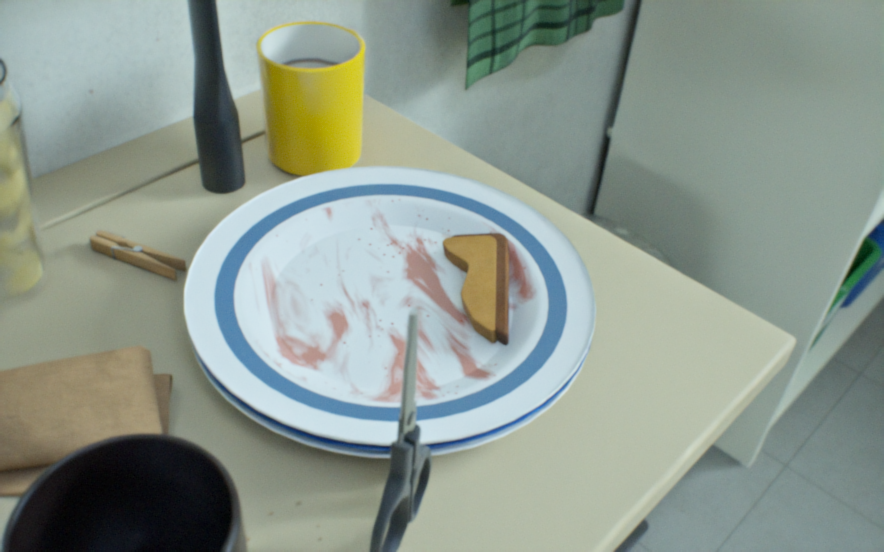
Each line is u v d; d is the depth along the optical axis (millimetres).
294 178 686
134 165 686
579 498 476
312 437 462
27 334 542
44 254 600
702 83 1181
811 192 1141
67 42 633
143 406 481
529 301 560
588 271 622
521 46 948
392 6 865
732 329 586
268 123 670
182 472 382
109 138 700
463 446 472
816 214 1150
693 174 1257
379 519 405
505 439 503
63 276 584
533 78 1126
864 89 1033
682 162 1261
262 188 673
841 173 1100
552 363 510
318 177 634
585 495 478
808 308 1224
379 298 564
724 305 604
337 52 691
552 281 568
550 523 463
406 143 735
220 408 508
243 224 590
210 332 511
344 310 553
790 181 1155
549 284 566
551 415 519
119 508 394
